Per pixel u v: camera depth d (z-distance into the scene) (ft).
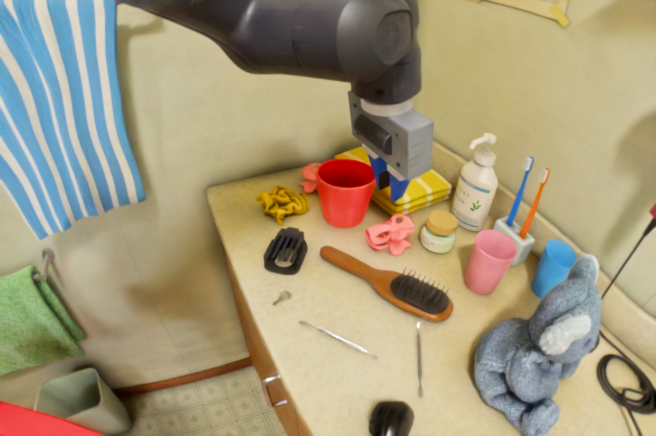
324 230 2.066
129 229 2.264
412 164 1.355
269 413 3.429
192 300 2.941
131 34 1.528
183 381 3.530
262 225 2.076
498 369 1.124
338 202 1.932
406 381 1.294
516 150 1.968
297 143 2.568
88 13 1.120
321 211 2.217
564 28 1.278
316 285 1.714
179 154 2.169
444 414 1.155
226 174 2.433
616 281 1.365
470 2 1.833
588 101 1.328
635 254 1.228
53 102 1.261
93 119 1.498
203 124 2.137
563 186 1.686
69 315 2.133
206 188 2.415
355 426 1.127
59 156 1.473
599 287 1.453
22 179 1.370
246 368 3.899
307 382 1.282
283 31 0.877
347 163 2.138
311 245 1.953
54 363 2.457
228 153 2.348
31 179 1.408
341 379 1.301
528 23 1.494
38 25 1.049
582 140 1.461
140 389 3.274
